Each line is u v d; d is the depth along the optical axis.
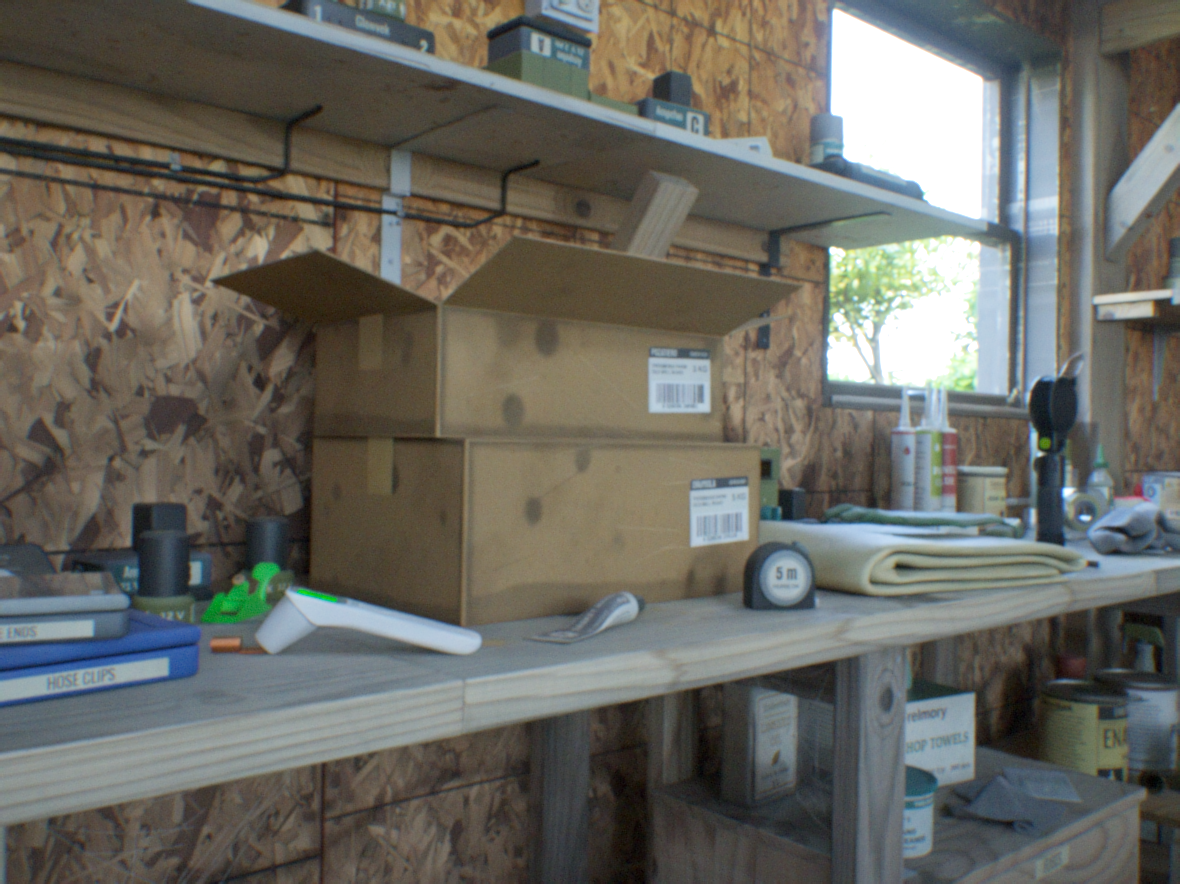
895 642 1.123
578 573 1.067
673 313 1.135
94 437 1.180
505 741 1.556
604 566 1.090
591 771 1.666
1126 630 2.495
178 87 1.182
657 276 1.037
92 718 0.639
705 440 1.216
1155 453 3.116
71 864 1.165
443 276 1.482
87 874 1.176
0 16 0.990
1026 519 2.322
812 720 1.550
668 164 1.470
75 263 1.166
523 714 0.796
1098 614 2.727
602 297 1.054
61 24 1.007
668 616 1.058
